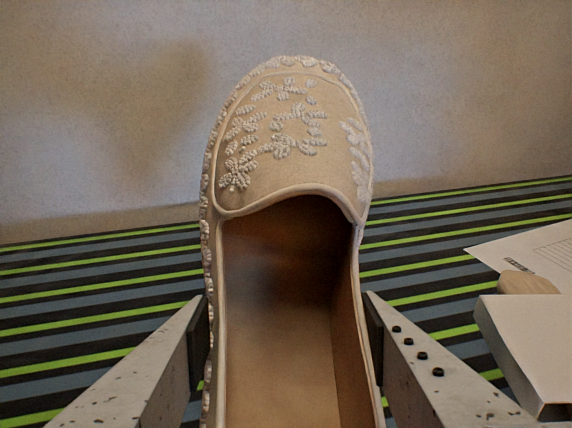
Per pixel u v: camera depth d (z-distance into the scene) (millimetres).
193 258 520
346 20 622
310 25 613
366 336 162
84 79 568
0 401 341
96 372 368
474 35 679
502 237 564
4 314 431
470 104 725
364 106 680
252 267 232
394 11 634
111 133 603
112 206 642
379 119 695
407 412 120
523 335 278
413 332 138
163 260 516
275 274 232
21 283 475
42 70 552
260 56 612
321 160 176
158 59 581
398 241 555
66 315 431
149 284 475
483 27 678
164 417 117
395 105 692
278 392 196
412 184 758
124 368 119
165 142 626
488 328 296
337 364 204
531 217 611
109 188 631
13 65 542
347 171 184
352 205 171
